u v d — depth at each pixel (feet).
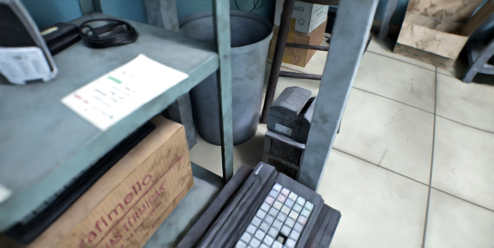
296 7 4.290
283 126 2.503
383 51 5.265
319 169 2.175
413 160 3.123
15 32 1.123
